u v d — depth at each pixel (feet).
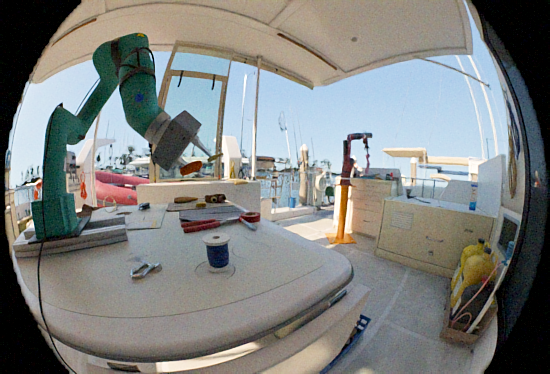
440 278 2.469
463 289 1.081
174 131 0.814
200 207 1.984
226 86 3.982
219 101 3.951
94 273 0.331
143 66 0.485
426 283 2.566
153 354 0.178
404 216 3.934
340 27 2.488
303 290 0.561
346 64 4.263
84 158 3.036
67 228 0.343
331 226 8.562
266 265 0.756
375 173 7.481
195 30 2.477
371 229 6.306
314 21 2.456
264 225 1.421
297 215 10.735
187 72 3.210
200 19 2.094
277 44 3.638
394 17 1.351
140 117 0.608
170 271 0.587
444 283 2.186
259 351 0.344
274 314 0.433
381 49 2.849
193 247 0.879
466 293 0.872
